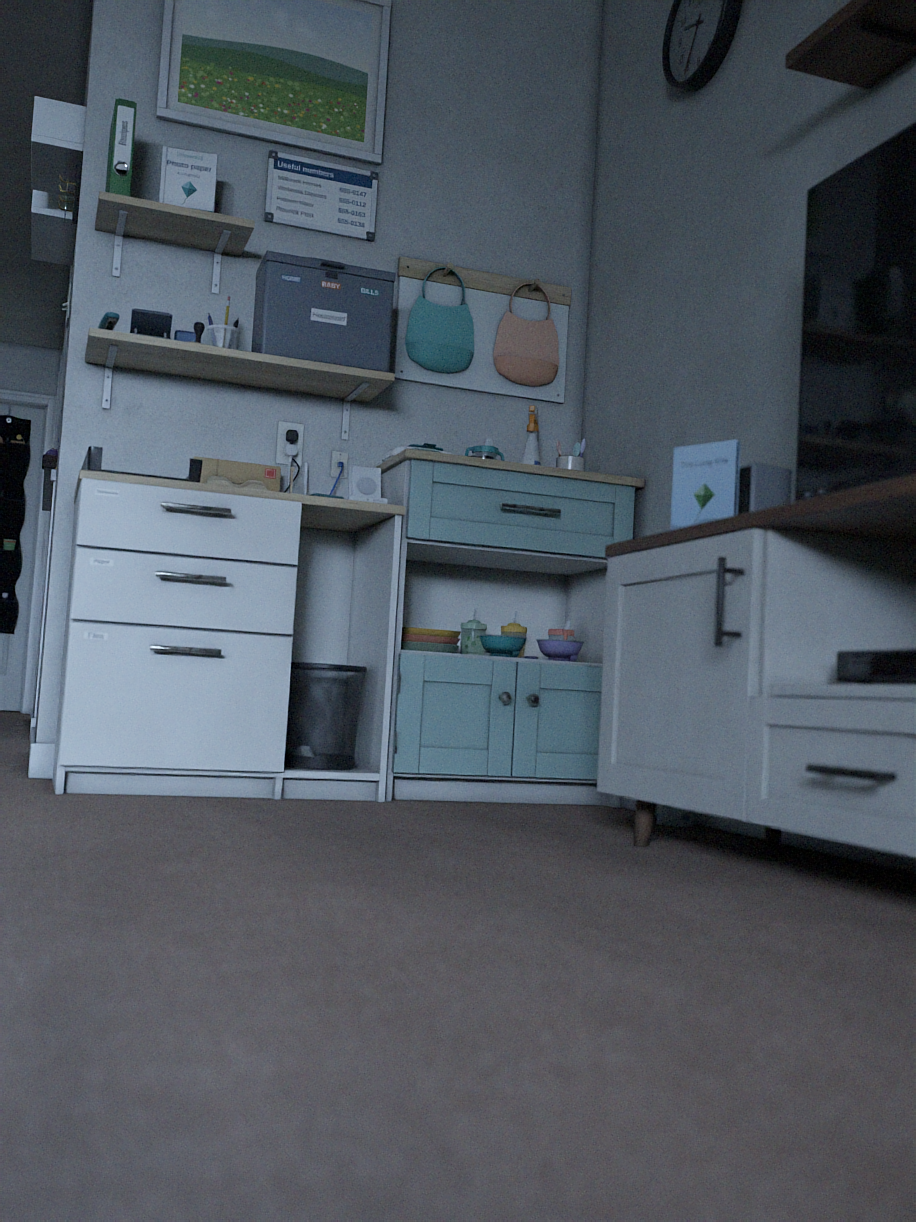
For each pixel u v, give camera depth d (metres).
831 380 1.994
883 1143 0.712
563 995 1.023
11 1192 0.576
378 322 2.986
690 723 1.936
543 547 2.938
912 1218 0.607
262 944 1.157
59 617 2.930
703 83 2.900
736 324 2.684
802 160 2.494
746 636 1.789
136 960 1.063
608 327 3.311
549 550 2.943
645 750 2.070
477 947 1.200
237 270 3.120
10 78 4.360
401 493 2.865
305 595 3.114
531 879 1.685
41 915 1.240
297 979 1.025
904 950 1.322
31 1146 0.633
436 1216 0.575
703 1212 0.598
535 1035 0.895
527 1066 0.818
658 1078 0.809
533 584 3.331
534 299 3.383
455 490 2.876
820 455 2.006
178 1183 0.596
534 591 3.331
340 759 2.808
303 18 3.202
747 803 1.753
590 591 3.215
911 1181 0.656
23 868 1.534
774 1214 0.601
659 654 2.049
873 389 1.891
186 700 2.609
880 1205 0.621
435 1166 0.635
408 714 2.801
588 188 3.475
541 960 1.157
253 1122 0.684
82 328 2.983
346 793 2.766
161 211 2.860
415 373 3.252
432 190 3.313
